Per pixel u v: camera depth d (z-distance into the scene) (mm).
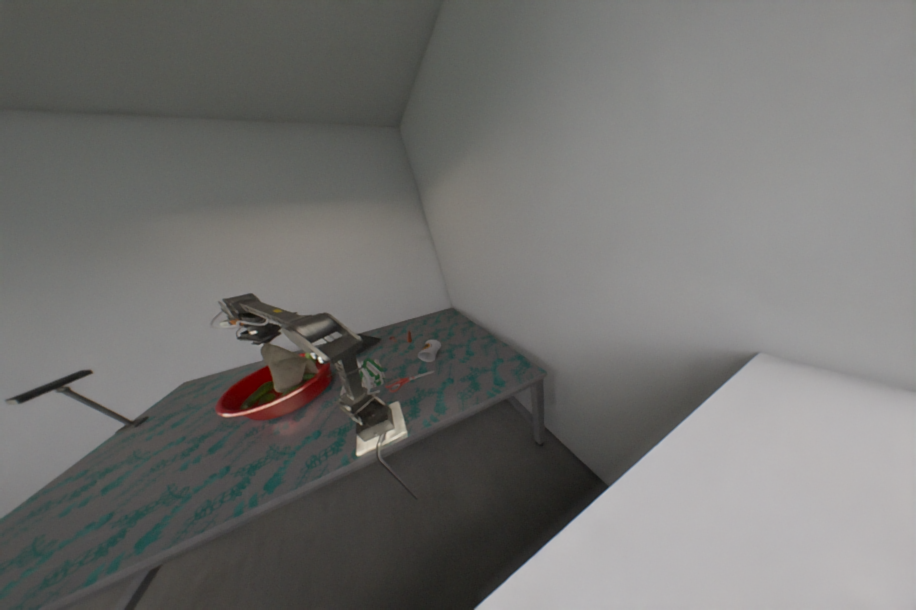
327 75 753
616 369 602
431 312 1731
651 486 200
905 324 235
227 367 1254
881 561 144
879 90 200
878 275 236
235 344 1227
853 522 162
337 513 952
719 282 347
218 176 949
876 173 216
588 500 867
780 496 181
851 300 256
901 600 130
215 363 1220
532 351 965
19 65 570
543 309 768
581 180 464
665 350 466
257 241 1092
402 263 1468
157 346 1083
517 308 917
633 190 393
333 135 1061
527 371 819
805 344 300
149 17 509
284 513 982
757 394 273
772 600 136
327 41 632
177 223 951
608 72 353
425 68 754
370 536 859
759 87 248
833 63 211
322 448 627
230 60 645
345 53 680
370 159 1164
